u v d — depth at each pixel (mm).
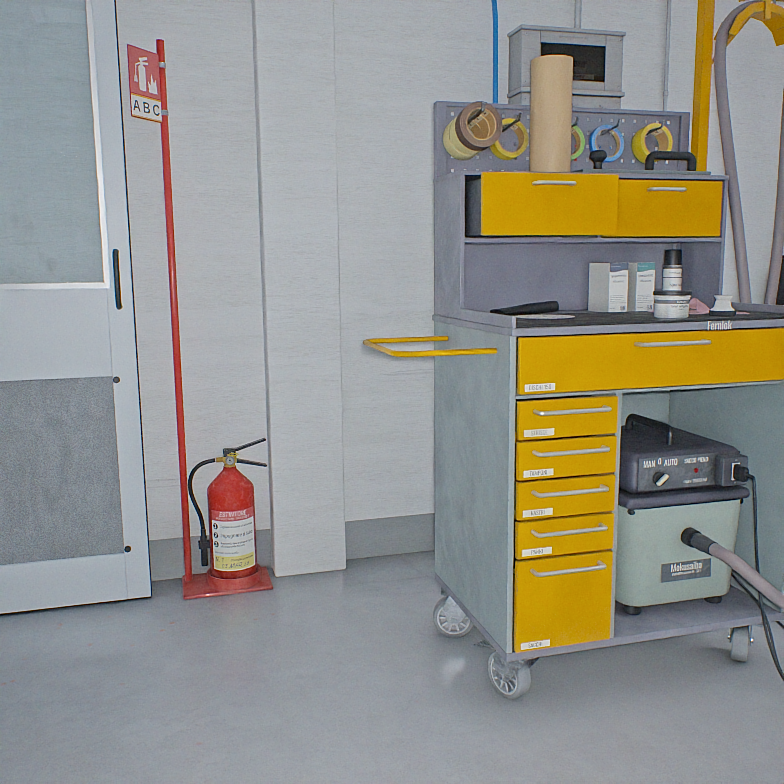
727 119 2284
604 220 2047
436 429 2338
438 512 2362
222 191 2712
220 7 2624
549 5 2919
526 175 1973
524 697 2054
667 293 1930
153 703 2045
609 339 1844
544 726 1924
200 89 2646
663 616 2106
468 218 2066
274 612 2574
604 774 1742
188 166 2671
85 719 1976
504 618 1914
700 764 1772
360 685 2121
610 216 2050
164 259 2695
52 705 2041
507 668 2017
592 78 2910
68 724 1956
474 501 2067
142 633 2437
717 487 2121
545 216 2002
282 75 2612
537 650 1936
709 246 2325
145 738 1894
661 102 3095
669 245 2462
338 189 2815
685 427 2473
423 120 2859
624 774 1741
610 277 2264
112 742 1879
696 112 2375
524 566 1874
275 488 2813
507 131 2262
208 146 2679
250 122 2703
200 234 2714
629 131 2361
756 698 2037
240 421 2845
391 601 2648
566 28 2821
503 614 1918
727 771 1747
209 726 1940
